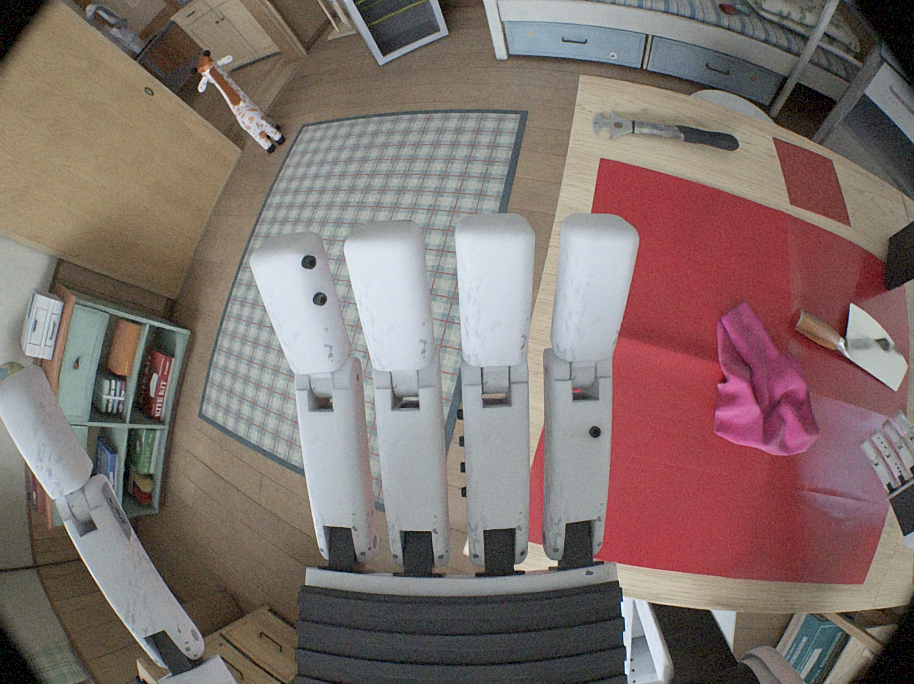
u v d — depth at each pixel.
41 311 0.818
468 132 1.421
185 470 1.529
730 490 0.334
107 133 1.010
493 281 0.059
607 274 0.058
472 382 0.075
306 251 0.058
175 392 1.588
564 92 1.346
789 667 0.181
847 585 0.223
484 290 0.060
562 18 1.121
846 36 0.459
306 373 0.073
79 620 0.761
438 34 1.603
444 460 0.080
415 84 1.592
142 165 1.281
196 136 1.530
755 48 0.787
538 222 1.259
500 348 0.068
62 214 0.936
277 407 1.408
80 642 0.652
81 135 0.879
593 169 0.463
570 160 0.475
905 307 0.262
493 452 0.074
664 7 0.876
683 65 1.096
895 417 0.178
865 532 0.234
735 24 0.765
